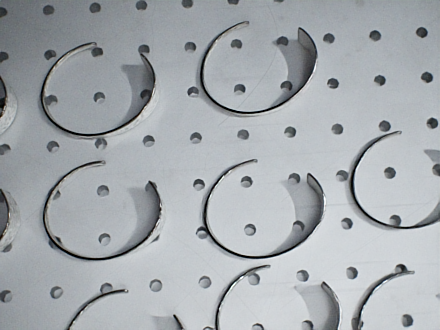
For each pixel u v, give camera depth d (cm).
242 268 49.1
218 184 49.7
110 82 51.3
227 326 48.5
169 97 51.2
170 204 49.8
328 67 51.7
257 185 50.1
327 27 52.2
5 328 48.3
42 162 50.3
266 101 51.2
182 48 51.8
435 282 49.1
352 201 50.0
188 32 52.0
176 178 50.2
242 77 51.5
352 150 50.6
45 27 52.0
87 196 49.9
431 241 49.6
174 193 50.0
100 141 51.2
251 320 48.5
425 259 49.4
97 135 49.7
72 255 48.5
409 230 49.7
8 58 51.5
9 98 49.3
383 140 50.3
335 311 48.7
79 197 49.9
